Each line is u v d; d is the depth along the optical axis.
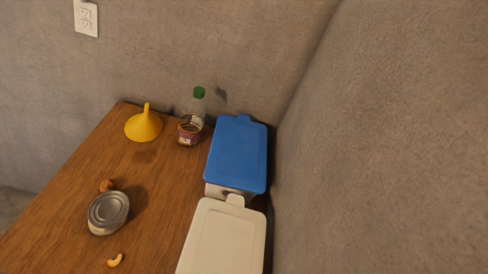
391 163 0.320
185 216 0.694
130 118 0.877
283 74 0.847
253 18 0.757
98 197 0.633
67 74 0.918
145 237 0.629
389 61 0.392
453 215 0.225
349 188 0.391
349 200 0.381
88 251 0.576
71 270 0.544
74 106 0.996
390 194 0.306
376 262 0.294
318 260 0.413
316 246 0.432
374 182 0.340
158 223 0.662
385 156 0.335
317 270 0.407
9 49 0.882
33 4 0.789
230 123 0.860
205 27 0.783
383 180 0.324
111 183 0.677
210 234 0.576
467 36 0.269
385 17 0.444
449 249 0.220
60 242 0.574
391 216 0.294
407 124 0.314
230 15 0.758
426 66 0.313
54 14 0.801
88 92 0.953
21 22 0.824
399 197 0.291
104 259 0.574
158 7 0.762
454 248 0.216
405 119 0.320
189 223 0.684
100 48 0.851
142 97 0.945
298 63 0.822
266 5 0.734
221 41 0.803
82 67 0.897
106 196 0.643
